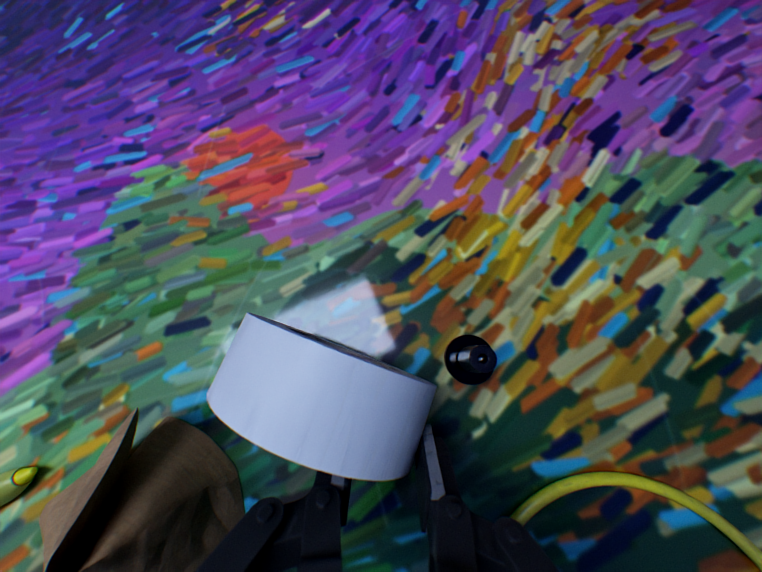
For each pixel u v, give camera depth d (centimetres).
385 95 26.2
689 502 16.0
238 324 21.6
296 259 22.6
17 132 28.7
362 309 21.2
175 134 27.0
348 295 21.5
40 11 33.4
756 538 16.0
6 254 25.1
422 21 28.1
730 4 25.5
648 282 20.0
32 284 24.1
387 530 17.5
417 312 20.8
